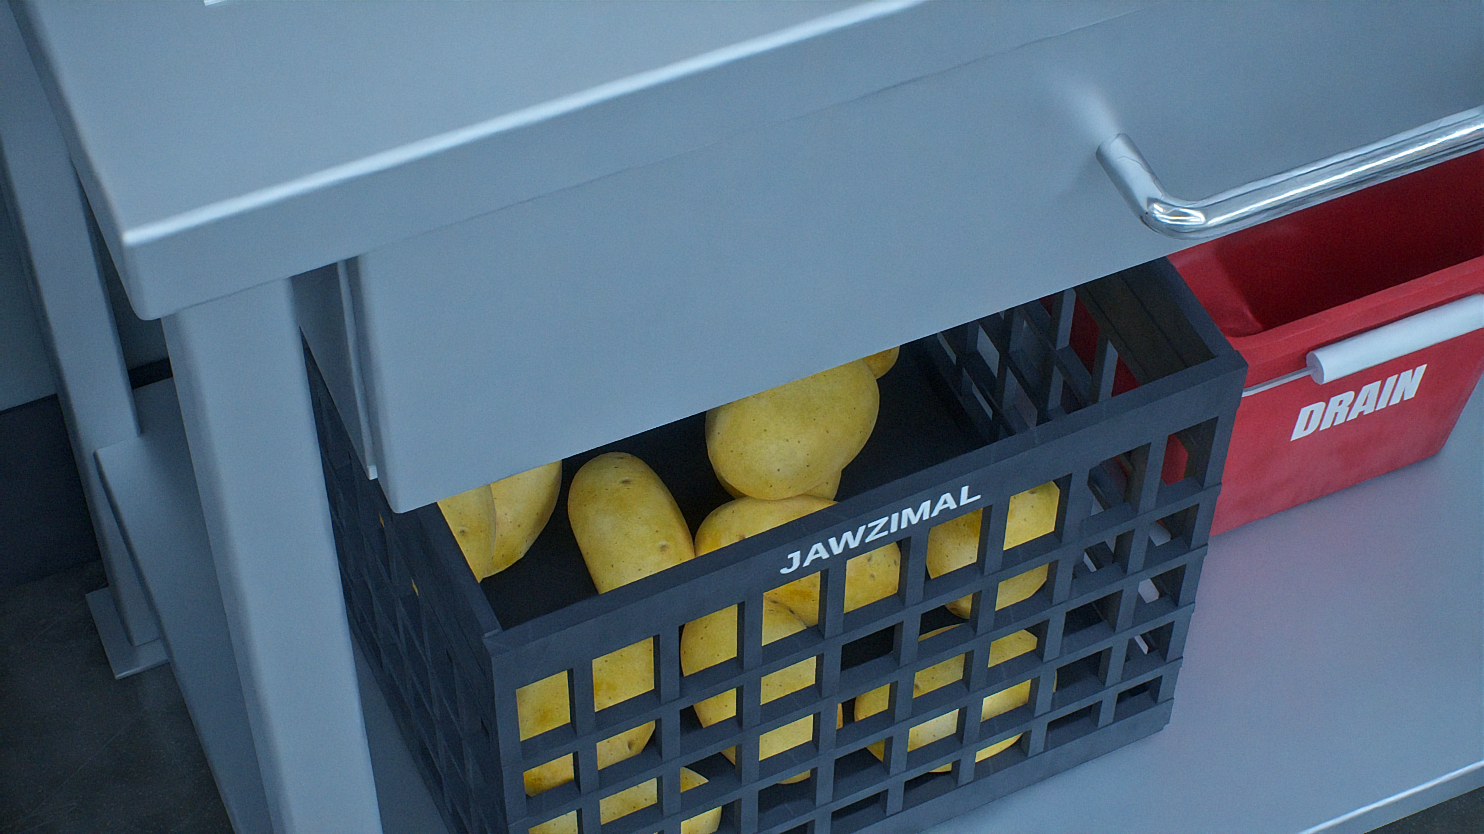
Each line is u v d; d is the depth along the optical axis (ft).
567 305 2.944
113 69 2.691
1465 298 4.726
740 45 2.718
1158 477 4.244
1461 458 5.219
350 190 2.639
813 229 3.012
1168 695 4.765
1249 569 5.077
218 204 2.600
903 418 5.183
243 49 2.707
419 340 2.892
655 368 3.077
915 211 3.058
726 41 2.720
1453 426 5.160
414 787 4.811
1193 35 3.029
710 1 2.749
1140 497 4.266
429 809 4.788
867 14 2.748
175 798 5.491
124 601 5.544
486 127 2.658
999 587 4.747
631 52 2.710
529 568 4.991
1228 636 4.997
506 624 4.925
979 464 4.016
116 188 2.608
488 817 4.333
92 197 2.684
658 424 3.151
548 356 2.991
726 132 2.785
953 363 5.164
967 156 3.026
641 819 4.334
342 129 2.652
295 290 3.185
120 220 2.589
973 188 3.069
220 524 3.051
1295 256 5.468
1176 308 4.198
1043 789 4.821
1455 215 5.050
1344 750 4.870
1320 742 4.878
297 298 3.190
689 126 2.758
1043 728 4.658
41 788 5.501
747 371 3.145
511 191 2.725
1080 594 4.394
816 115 2.884
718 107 2.755
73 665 5.658
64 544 5.725
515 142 2.679
